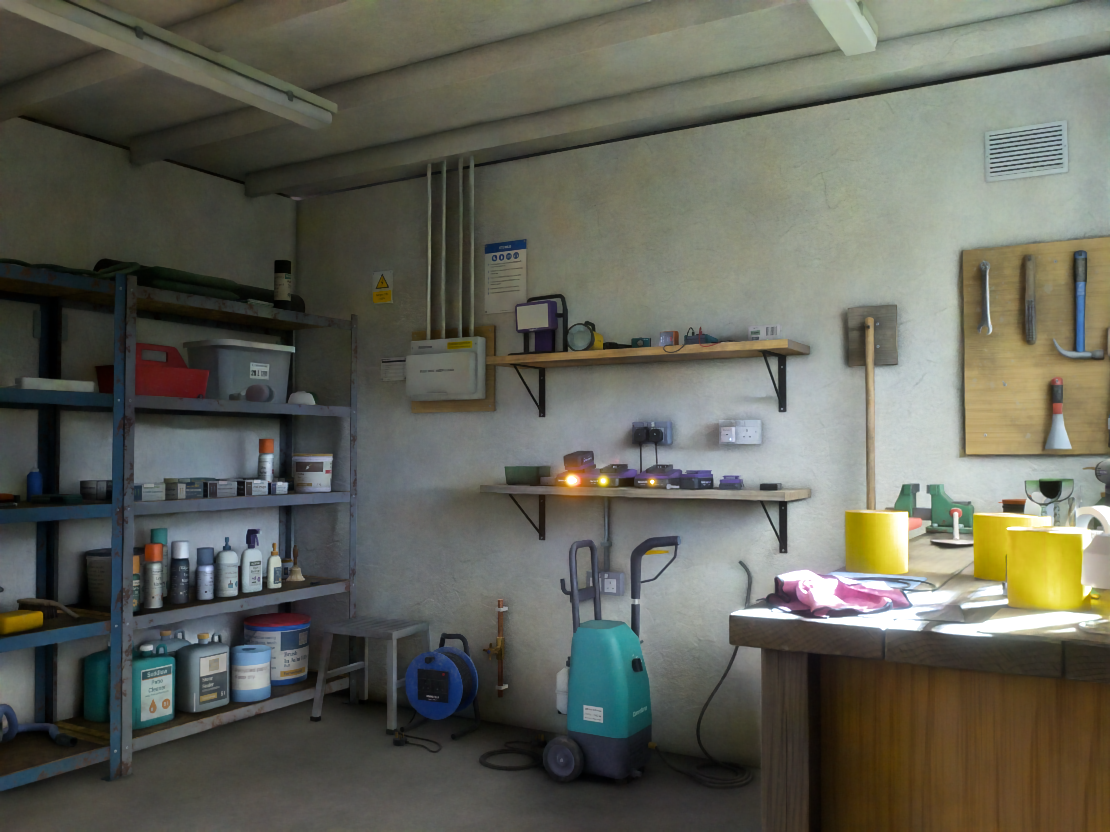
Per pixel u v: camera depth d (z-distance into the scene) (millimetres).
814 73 3080
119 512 3335
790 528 3410
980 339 3076
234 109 3575
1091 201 2955
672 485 3431
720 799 3127
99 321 3774
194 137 3697
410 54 3083
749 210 3518
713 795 3164
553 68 3199
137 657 3553
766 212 3485
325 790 3208
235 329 4347
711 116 3659
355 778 3328
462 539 4134
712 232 3590
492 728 3936
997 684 1274
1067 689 1231
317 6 2553
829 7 2350
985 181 3112
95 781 3279
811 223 3400
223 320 4249
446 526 4179
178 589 3658
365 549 4409
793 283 3428
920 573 1827
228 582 3839
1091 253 2921
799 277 3418
